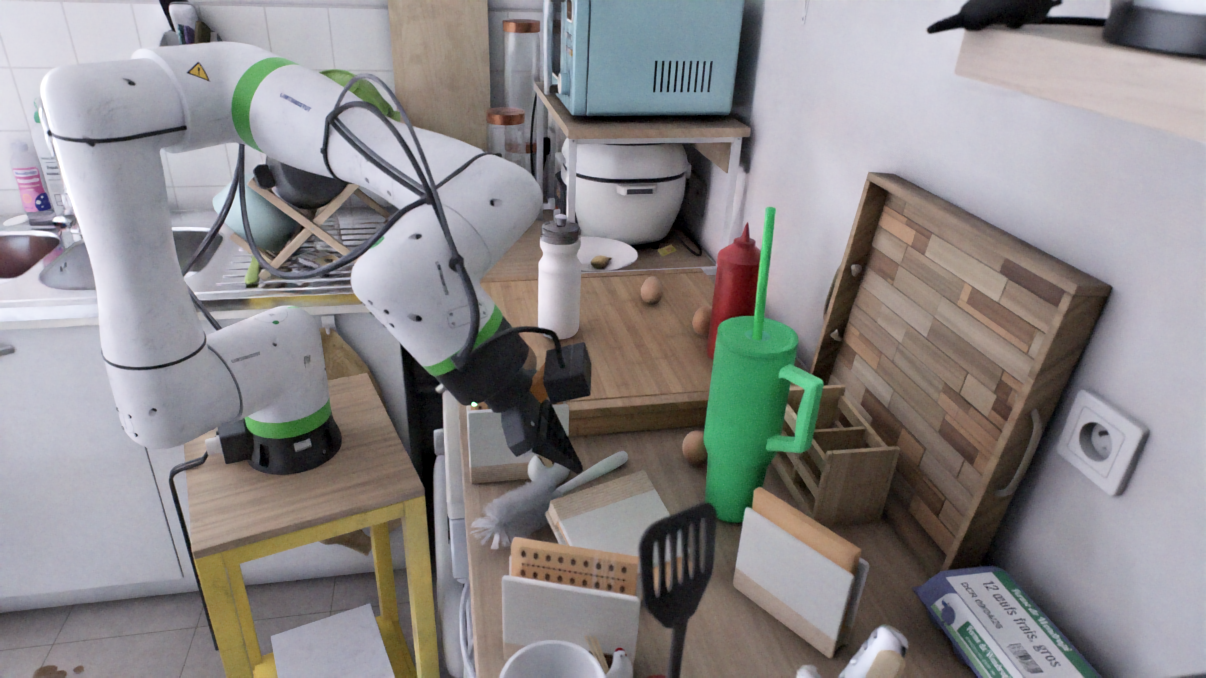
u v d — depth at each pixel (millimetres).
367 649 1609
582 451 1143
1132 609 746
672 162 1751
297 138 906
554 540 973
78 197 884
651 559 511
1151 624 726
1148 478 720
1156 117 450
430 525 2310
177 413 1034
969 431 919
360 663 1578
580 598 746
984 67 586
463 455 1124
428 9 1929
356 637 1635
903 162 1068
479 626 849
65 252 1818
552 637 779
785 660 822
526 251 1854
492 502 1034
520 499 966
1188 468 681
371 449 1308
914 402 1022
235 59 951
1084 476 793
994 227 891
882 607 893
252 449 1242
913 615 884
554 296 1296
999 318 876
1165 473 703
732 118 1592
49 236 1923
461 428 1185
